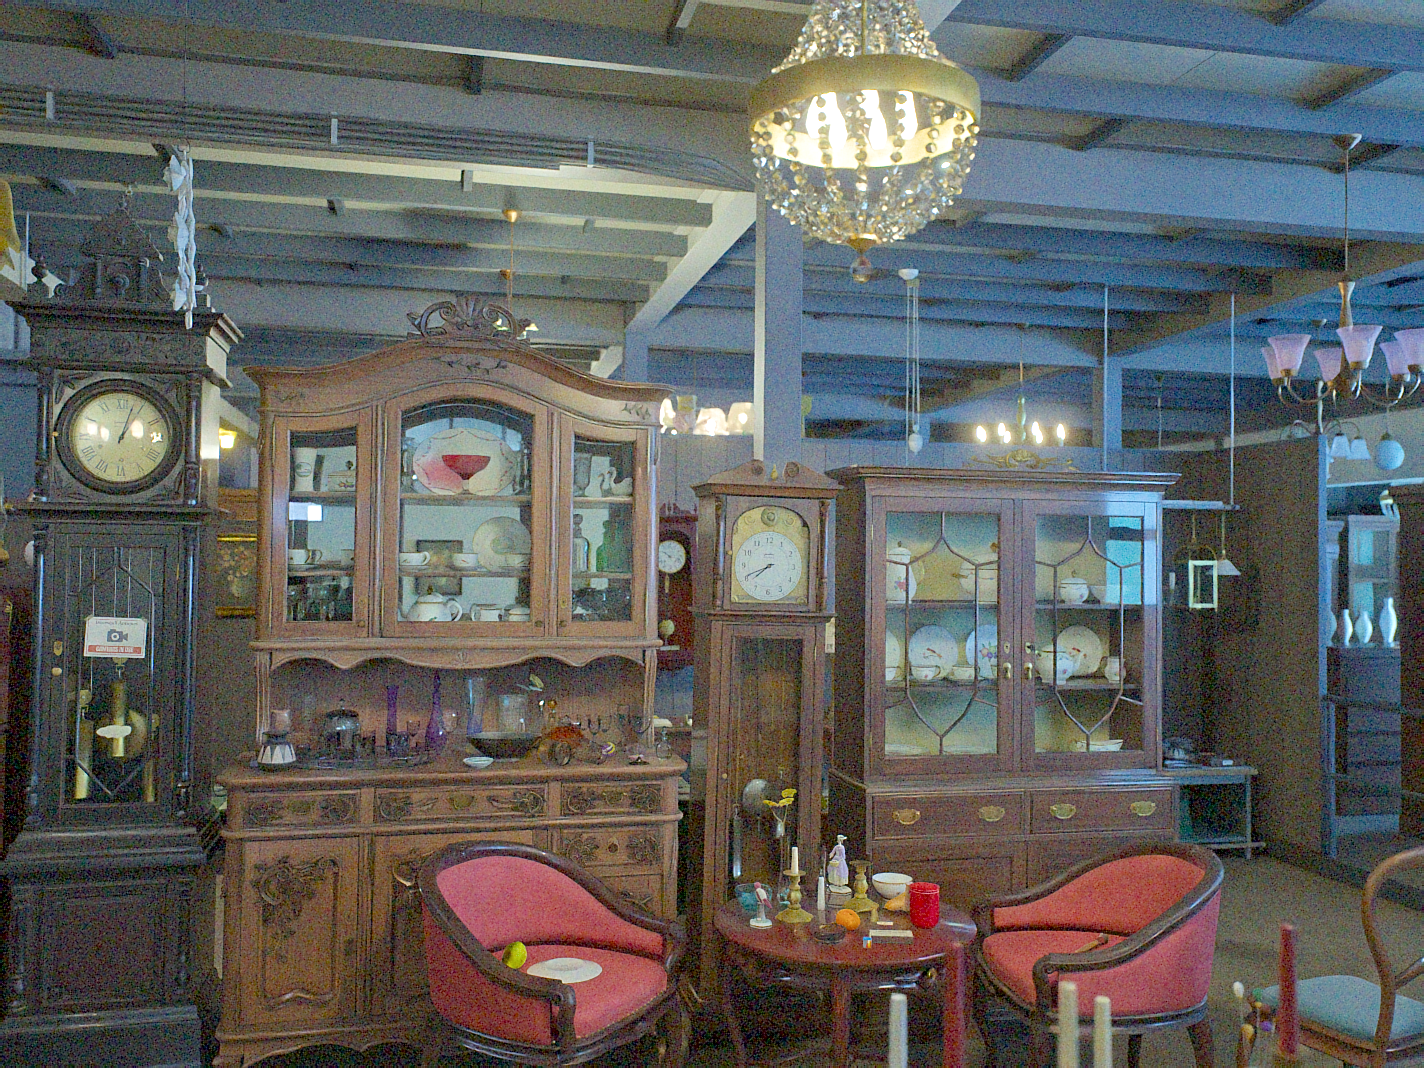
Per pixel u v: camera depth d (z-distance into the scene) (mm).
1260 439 12674
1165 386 11156
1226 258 6539
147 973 3806
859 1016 4284
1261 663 7190
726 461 7098
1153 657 4617
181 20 3735
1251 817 7259
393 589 4015
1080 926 4001
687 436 7040
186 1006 3831
